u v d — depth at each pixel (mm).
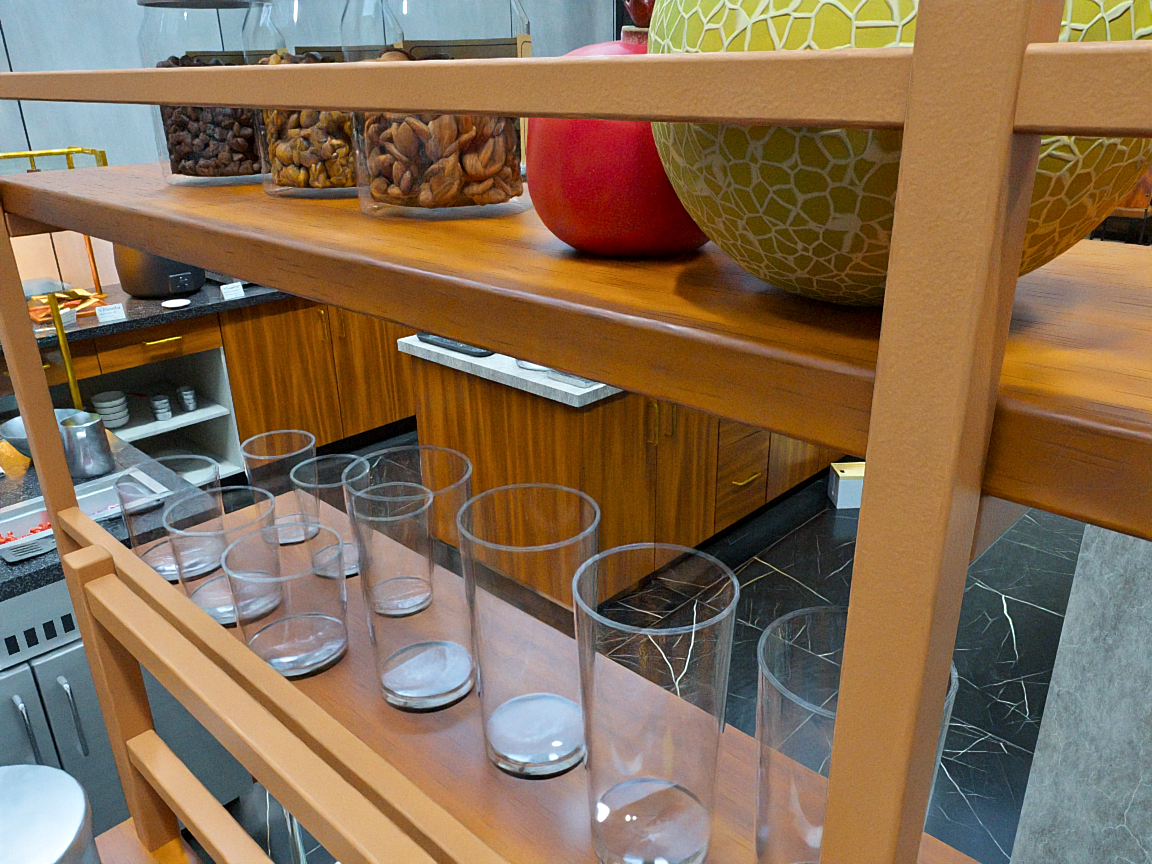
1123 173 217
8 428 2295
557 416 2803
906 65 170
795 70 186
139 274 3810
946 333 178
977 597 3259
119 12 3934
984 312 174
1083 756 1797
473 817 519
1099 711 1748
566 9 5747
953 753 2530
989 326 178
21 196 619
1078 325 246
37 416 707
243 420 4074
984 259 169
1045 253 230
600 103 224
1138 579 1627
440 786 542
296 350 4177
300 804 339
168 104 388
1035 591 3289
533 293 292
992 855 2204
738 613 3191
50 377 3447
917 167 172
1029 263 232
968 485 194
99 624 490
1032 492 196
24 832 412
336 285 369
